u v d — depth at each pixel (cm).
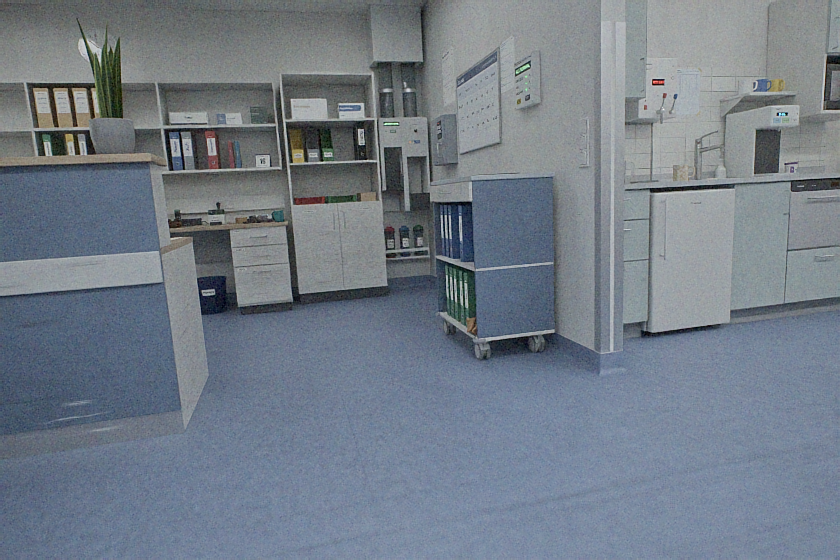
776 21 358.4
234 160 461.3
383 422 210.8
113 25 437.8
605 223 241.5
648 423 197.1
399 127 479.5
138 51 445.0
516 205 265.8
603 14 227.0
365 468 175.4
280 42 471.9
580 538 134.3
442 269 334.6
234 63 464.9
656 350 283.5
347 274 470.4
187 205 467.1
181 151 442.6
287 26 471.5
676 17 346.5
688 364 258.9
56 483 176.6
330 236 461.9
